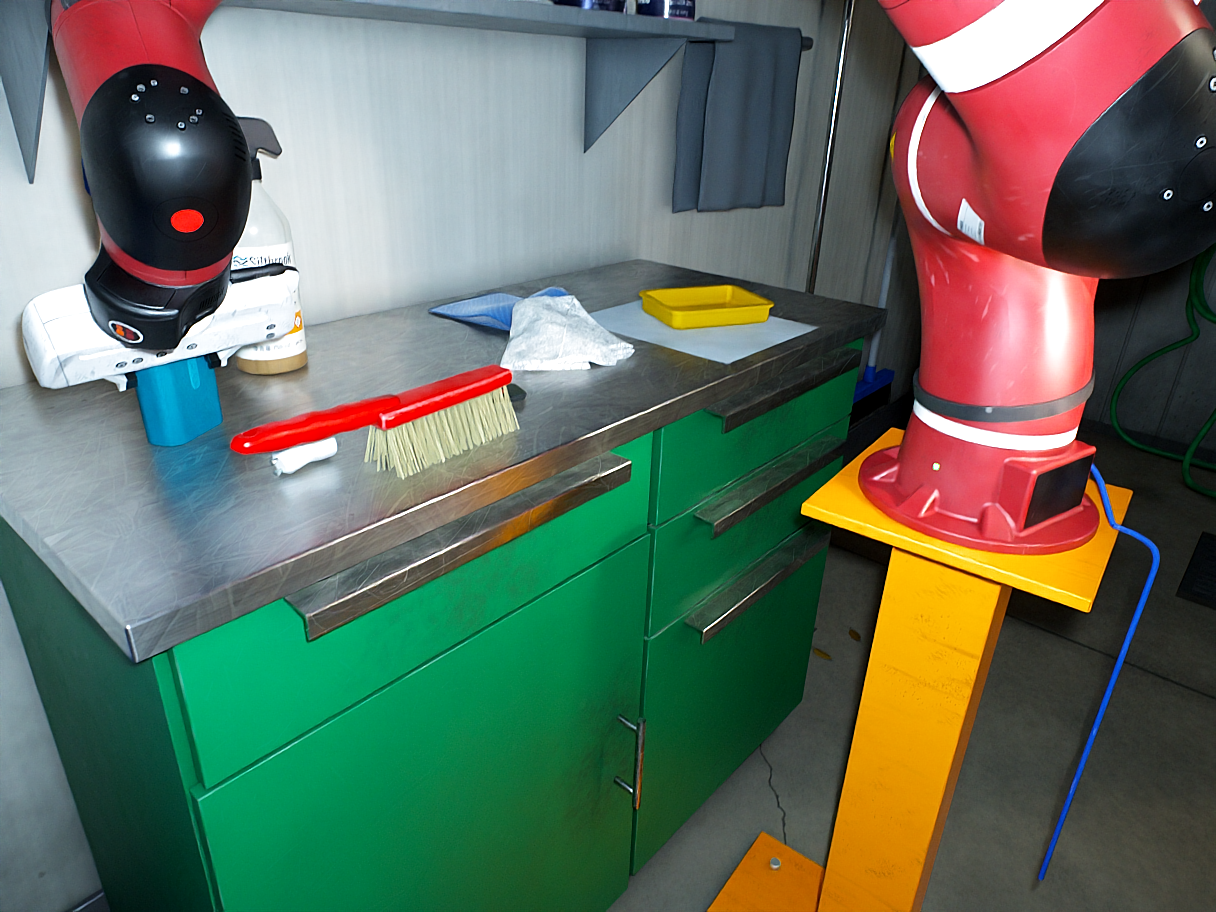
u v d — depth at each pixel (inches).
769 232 77.63
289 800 26.64
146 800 28.81
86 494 25.89
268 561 22.73
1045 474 26.55
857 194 89.25
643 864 49.93
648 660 42.50
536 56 50.33
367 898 31.11
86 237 35.07
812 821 58.03
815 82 75.73
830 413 50.87
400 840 31.56
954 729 31.81
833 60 76.96
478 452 29.70
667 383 37.13
